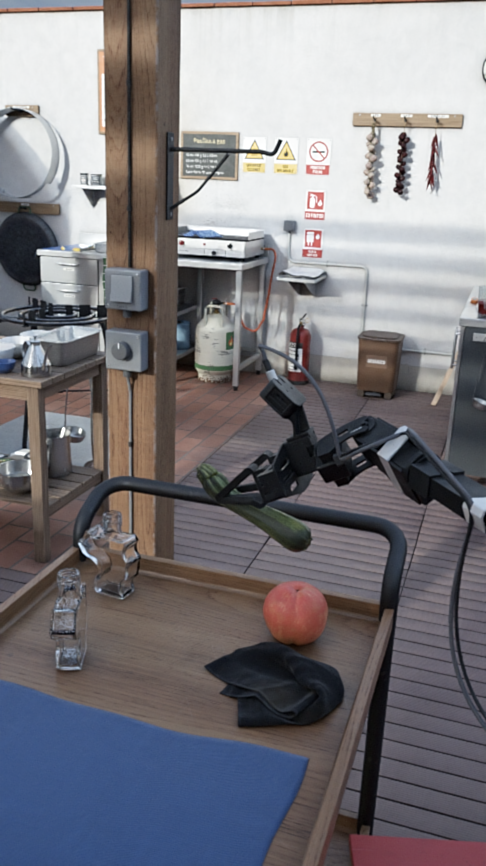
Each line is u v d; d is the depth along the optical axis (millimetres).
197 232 5688
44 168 6390
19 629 1043
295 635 1004
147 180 1489
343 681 961
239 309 5541
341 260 5837
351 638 1052
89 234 6390
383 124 5461
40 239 6485
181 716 888
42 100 6234
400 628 2766
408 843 880
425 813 1959
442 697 2403
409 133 5449
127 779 792
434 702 2379
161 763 816
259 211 5930
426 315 5752
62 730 858
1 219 6643
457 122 5311
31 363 2916
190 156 5964
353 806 1972
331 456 937
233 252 5570
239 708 899
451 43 5214
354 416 5225
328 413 901
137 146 1477
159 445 1663
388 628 1036
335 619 1096
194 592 1152
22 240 6542
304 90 5589
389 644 1097
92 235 6384
